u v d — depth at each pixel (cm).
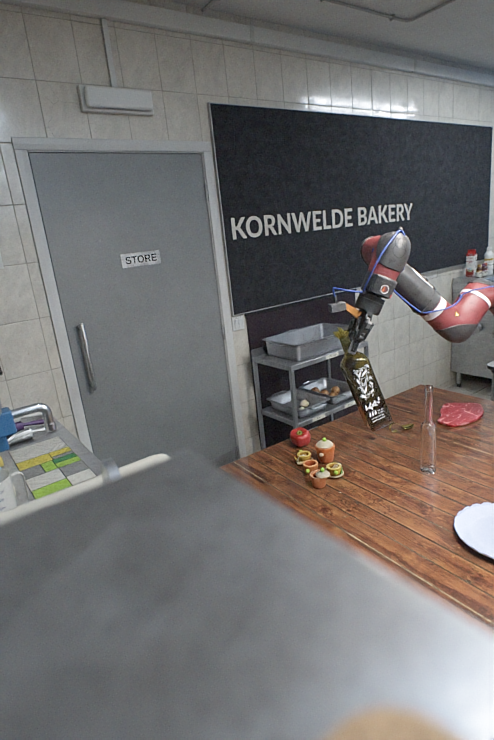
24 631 16.4
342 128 305.2
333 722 12.2
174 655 14.8
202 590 17.4
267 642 14.9
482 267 399.4
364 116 315.1
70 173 214.2
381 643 14.4
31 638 16.0
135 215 235.7
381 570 17.4
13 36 191.8
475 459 167.3
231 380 287.9
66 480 148.5
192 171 250.1
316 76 288.1
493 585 110.3
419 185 362.7
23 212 205.3
